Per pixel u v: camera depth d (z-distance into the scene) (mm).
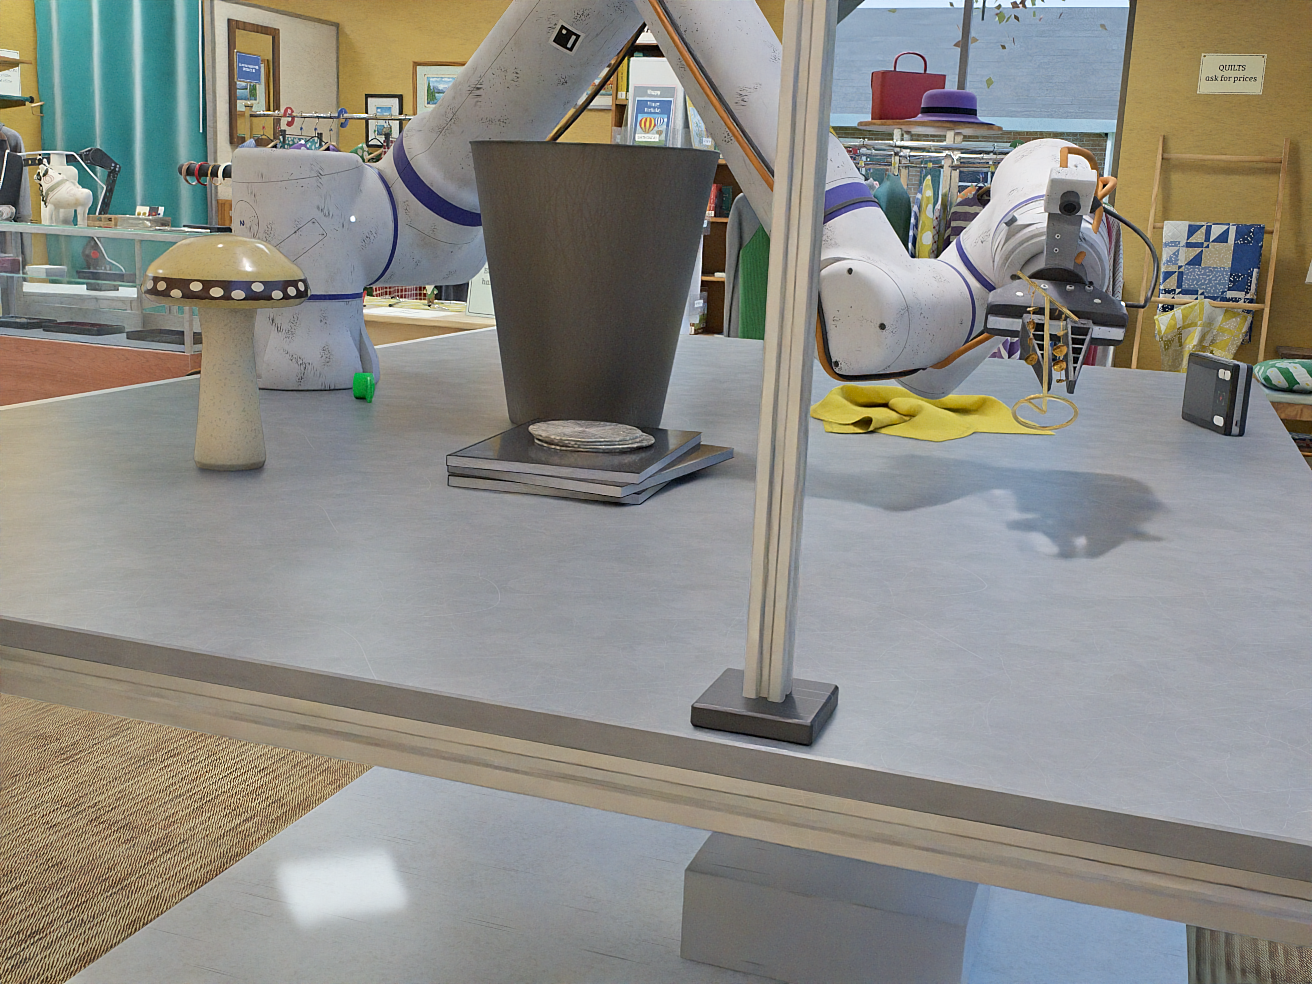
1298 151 6419
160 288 1152
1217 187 6565
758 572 670
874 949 1616
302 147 6255
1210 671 794
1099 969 1722
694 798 689
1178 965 1739
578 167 1403
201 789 2649
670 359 1511
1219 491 1325
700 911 1683
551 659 763
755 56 1264
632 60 4047
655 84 4035
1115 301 1126
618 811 697
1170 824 597
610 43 1598
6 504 1059
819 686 704
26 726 2911
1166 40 6530
